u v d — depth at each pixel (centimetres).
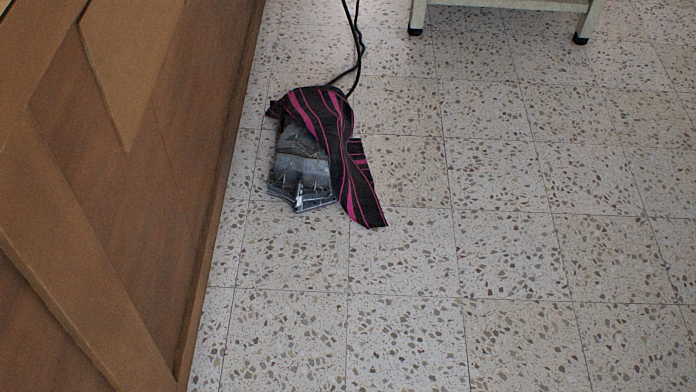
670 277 155.6
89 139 79.8
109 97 84.7
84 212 79.3
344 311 147.6
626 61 216.0
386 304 149.1
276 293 150.5
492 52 216.9
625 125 193.5
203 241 149.4
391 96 199.7
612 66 213.8
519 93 202.4
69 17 68.0
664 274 156.2
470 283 153.5
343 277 154.0
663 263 158.5
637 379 137.0
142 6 96.3
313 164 166.0
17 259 60.6
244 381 135.4
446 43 219.7
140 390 100.5
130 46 92.0
